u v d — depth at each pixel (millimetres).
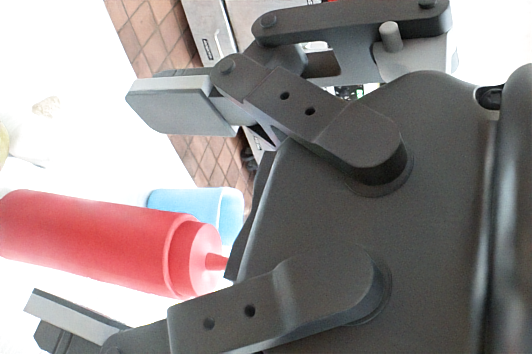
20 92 228
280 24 120
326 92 95
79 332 72
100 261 204
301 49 132
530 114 60
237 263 81
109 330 74
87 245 203
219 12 1754
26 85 233
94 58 311
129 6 1404
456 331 68
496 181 58
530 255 50
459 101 96
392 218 82
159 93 114
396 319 70
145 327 72
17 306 220
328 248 71
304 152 94
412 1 117
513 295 50
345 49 123
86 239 204
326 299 65
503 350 50
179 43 1836
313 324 65
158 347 69
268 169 94
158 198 406
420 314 71
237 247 83
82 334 72
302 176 90
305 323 64
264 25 120
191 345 64
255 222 85
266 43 121
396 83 102
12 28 217
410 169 87
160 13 1640
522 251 51
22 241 201
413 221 81
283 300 68
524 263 50
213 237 242
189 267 210
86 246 203
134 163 385
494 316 52
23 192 221
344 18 117
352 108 88
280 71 101
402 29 116
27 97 235
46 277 248
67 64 276
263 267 79
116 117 352
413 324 70
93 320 74
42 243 202
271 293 69
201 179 2129
